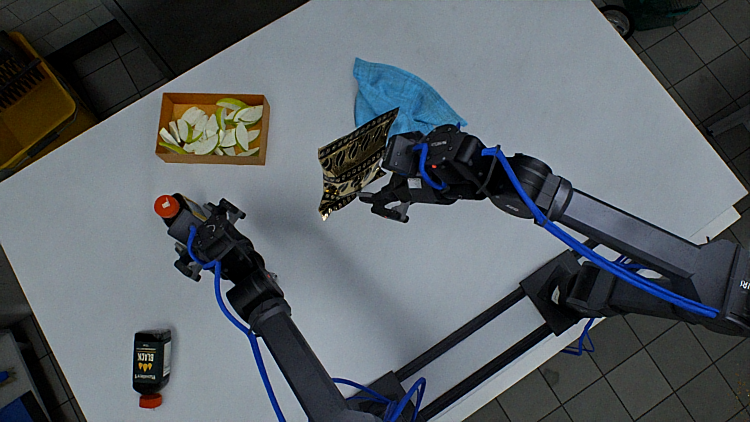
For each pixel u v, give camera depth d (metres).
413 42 1.066
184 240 0.662
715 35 2.040
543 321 0.941
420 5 1.085
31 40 1.817
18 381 1.609
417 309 0.947
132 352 0.932
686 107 1.971
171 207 0.842
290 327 0.571
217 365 0.927
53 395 1.749
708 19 2.056
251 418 0.907
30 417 1.581
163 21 1.058
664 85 1.992
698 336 1.782
